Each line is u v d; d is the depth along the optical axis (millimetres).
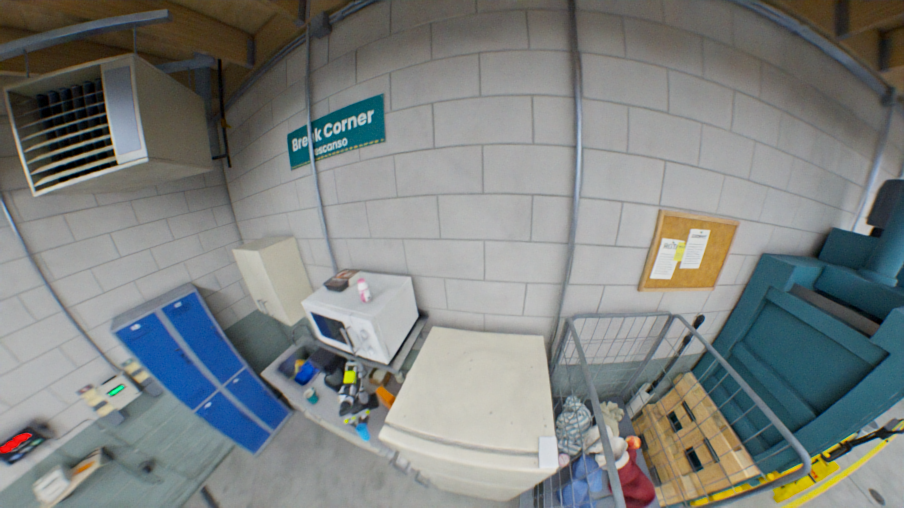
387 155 791
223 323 1115
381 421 970
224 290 1160
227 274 1198
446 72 608
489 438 482
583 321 918
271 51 574
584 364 574
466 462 416
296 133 805
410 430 514
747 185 453
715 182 511
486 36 520
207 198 962
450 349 871
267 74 673
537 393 626
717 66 320
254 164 957
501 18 476
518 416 548
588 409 994
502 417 550
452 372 747
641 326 862
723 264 601
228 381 890
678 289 715
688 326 614
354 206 918
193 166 489
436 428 517
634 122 538
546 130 638
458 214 836
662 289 737
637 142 565
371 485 997
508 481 484
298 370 1375
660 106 480
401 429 514
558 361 960
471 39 534
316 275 1197
